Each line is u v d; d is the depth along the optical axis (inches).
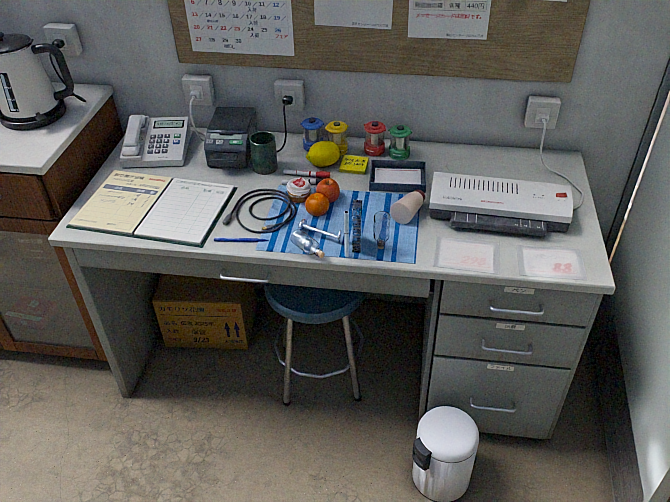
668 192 66.33
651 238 69.96
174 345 90.13
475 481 74.56
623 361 74.70
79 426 80.92
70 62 77.28
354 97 74.96
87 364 88.33
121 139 78.55
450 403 73.79
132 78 77.51
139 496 73.80
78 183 72.79
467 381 70.75
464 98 73.07
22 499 73.74
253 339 91.26
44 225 70.39
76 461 77.26
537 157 74.22
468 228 64.78
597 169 76.65
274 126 79.11
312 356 88.79
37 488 74.73
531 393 70.54
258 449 78.11
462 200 64.15
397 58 70.40
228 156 71.35
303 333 91.96
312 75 73.88
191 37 72.21
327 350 89.55
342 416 81.45
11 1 73.15
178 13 70.58
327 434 79.53
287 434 79.61
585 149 75.13
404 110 75.14
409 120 75.91
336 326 92.87
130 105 80.09
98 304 73.26
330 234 62.96
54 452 78.22
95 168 76.32
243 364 87.92
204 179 71.91
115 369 80.13
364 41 69.66
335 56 71.28
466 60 69.44
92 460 77.33
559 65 68.34
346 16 68.10
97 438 79.59
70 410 82.74
